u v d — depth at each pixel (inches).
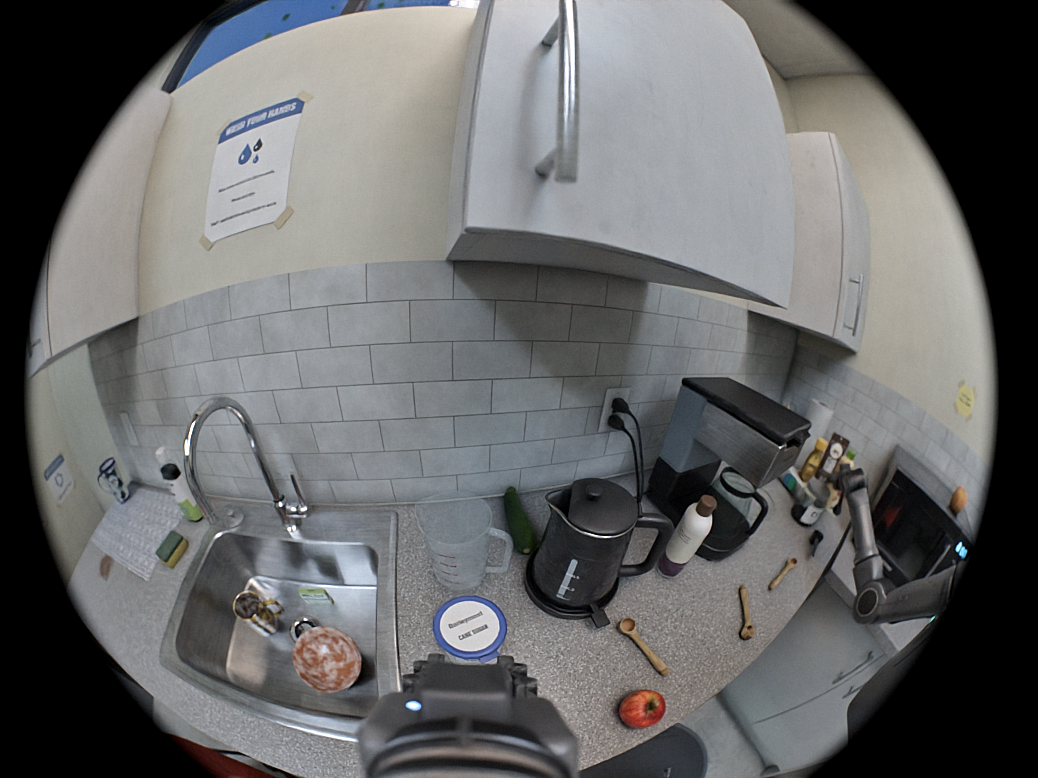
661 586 16.70
